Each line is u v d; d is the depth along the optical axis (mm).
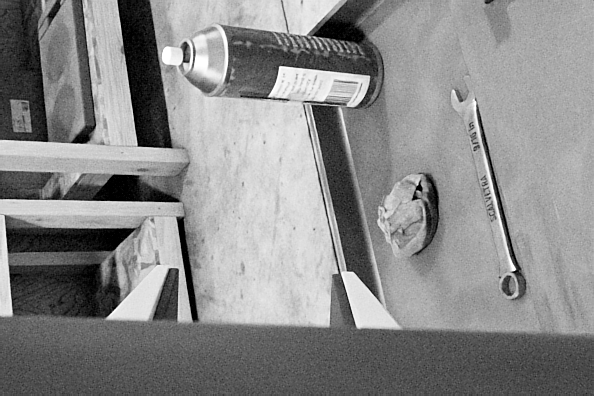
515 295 755
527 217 692
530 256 688
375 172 929
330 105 923
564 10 669
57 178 2638
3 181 2648
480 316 799
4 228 2197
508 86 713
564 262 661
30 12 2905
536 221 685
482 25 738
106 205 2351
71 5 2488
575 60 659
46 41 2655
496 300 784
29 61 2898
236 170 2229
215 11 2346
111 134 2358
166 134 2569
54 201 2286
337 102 917
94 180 2527
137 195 2724
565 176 663
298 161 2000
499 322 780
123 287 2526
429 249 857
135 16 2779
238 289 2203
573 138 658
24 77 2701
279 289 2049
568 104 663
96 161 2324
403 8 900
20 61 2923
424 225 835
